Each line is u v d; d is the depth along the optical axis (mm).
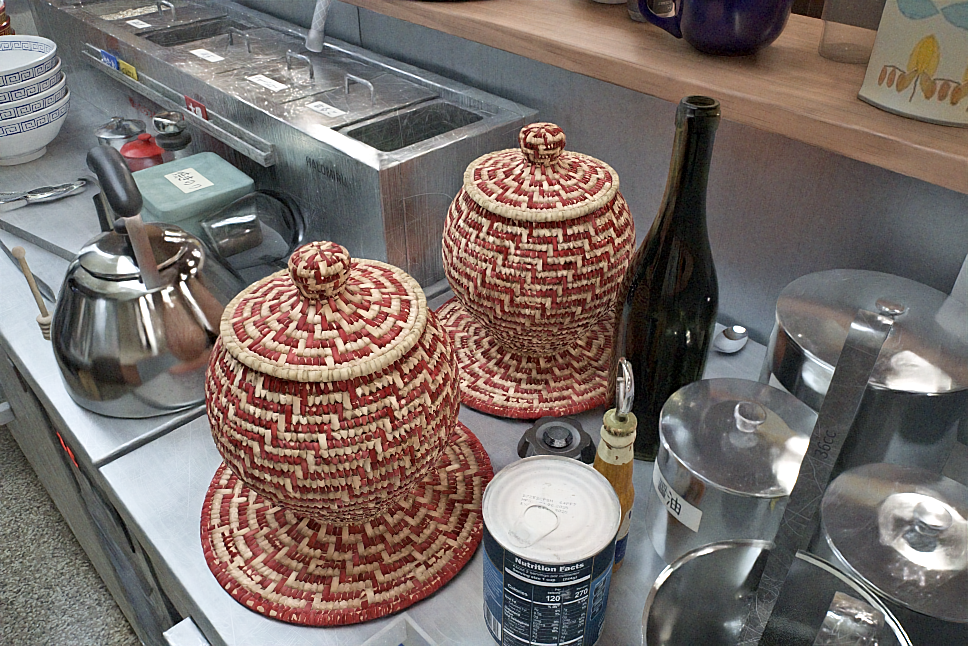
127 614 1236
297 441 480
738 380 590
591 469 511
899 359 549
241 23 1254
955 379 534
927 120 638
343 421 479
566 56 830
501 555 468
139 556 791
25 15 1516
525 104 933
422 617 548
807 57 784
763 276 784
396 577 565
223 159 978
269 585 560
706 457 522
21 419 1198
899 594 436
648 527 599
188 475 659
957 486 501
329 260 486
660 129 803
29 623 1432
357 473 495
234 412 492
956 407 543
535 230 642
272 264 939
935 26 606
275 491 504
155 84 1108
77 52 1328
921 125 635
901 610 437
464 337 797
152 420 715
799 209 724
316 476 491
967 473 656
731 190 770
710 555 451
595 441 691
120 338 681
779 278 771
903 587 439
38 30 1450
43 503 1668
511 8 946
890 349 557
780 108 676
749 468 513
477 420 713
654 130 809
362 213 828
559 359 756
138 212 648
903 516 476
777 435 535
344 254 495
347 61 1076
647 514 602
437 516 608
